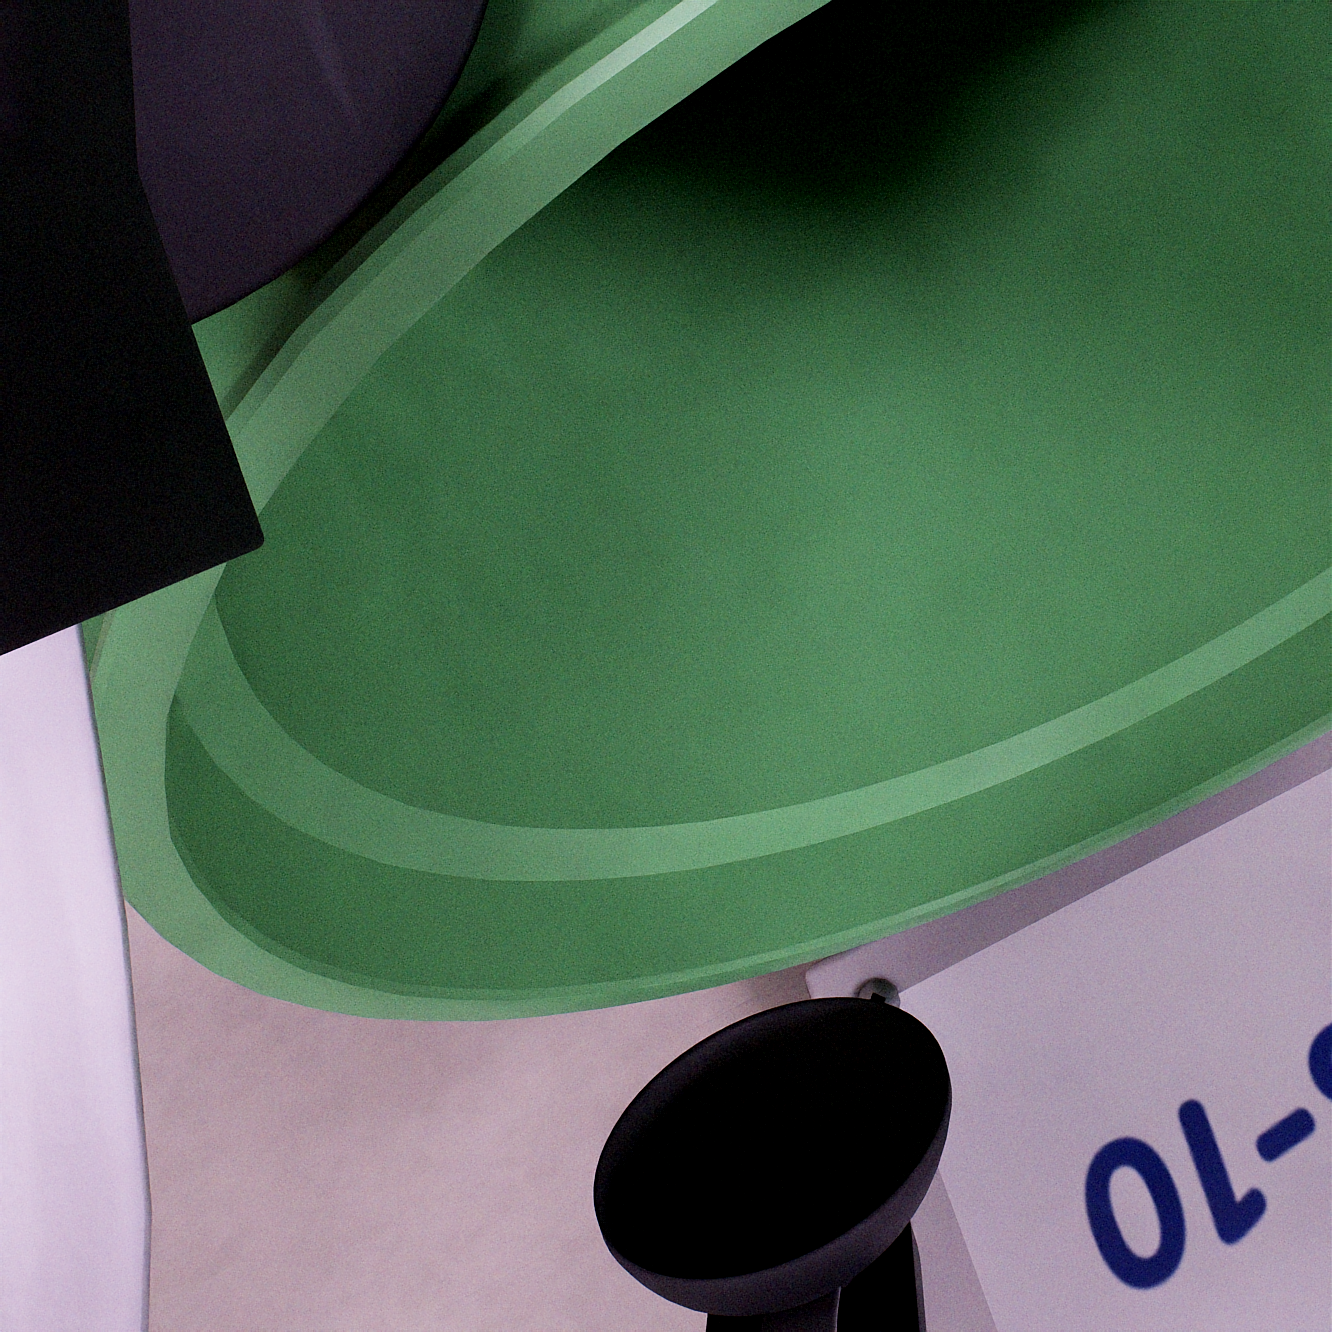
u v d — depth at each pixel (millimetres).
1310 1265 176
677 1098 161
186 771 97
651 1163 154
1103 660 198
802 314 237
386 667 142
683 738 175
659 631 185
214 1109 229
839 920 171
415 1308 206
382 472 162
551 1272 205
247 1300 211
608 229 239
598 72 57
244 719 109
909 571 207
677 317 230
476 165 58
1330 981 194
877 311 238
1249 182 215
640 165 254
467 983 132
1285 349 206
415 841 135
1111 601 202
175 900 93
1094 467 214
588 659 173
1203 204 221
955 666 197
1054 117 245
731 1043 167
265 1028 234
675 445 211
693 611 190
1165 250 223
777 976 222
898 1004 203
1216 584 199
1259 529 200
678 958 156
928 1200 189
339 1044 230
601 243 236
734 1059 166
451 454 178
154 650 72
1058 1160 188
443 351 191
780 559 203
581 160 59
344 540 146
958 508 214
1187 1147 186
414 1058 227
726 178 257
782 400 224
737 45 58
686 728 176
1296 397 203
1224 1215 181
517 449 190
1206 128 222
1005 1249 184
